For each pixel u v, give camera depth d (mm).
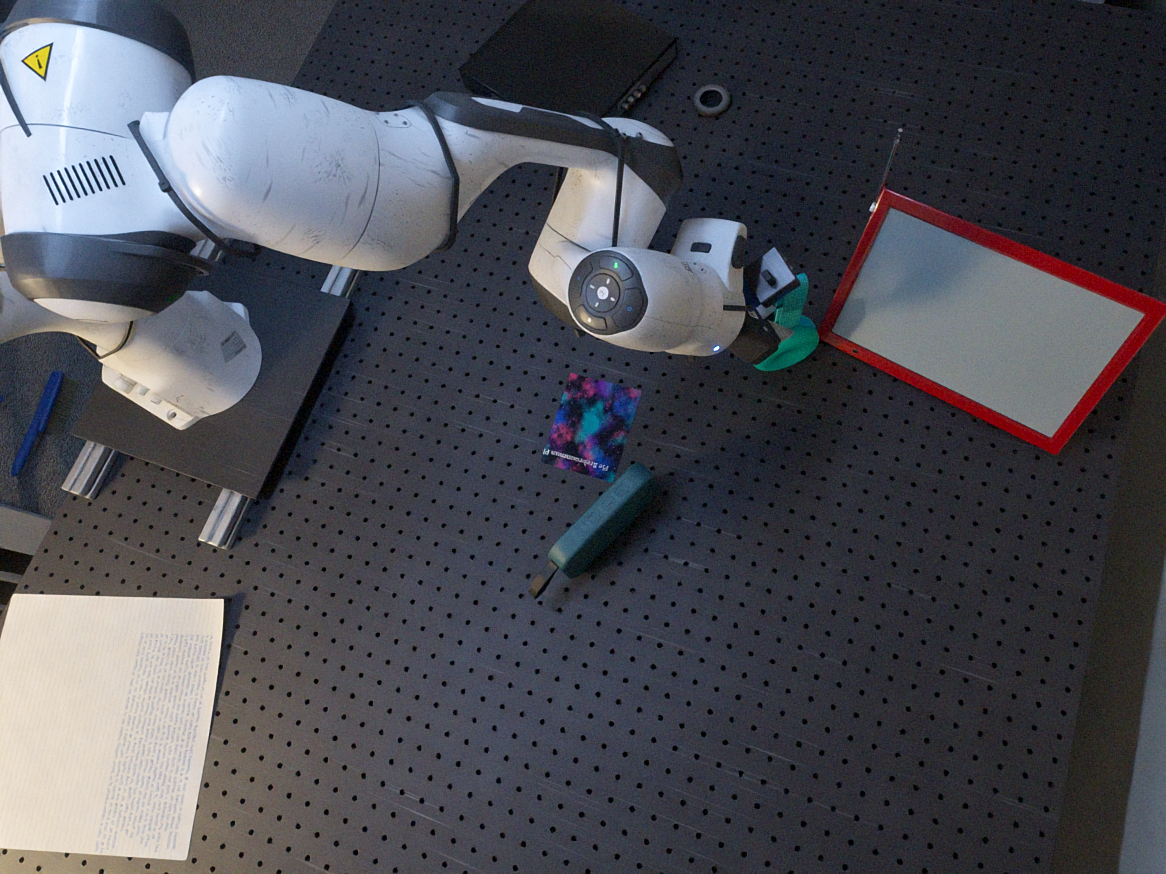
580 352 1069
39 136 485
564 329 1083
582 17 1194
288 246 541
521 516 1007
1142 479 1183
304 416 1089
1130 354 844
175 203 493
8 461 2050
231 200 494
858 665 904
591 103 1142
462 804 909
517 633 962
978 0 1170
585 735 916
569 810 893
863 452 980
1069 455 949
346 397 1090
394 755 935
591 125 665
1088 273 831
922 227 903
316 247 545
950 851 836
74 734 988
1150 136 1067
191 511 1065
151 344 920
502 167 608
